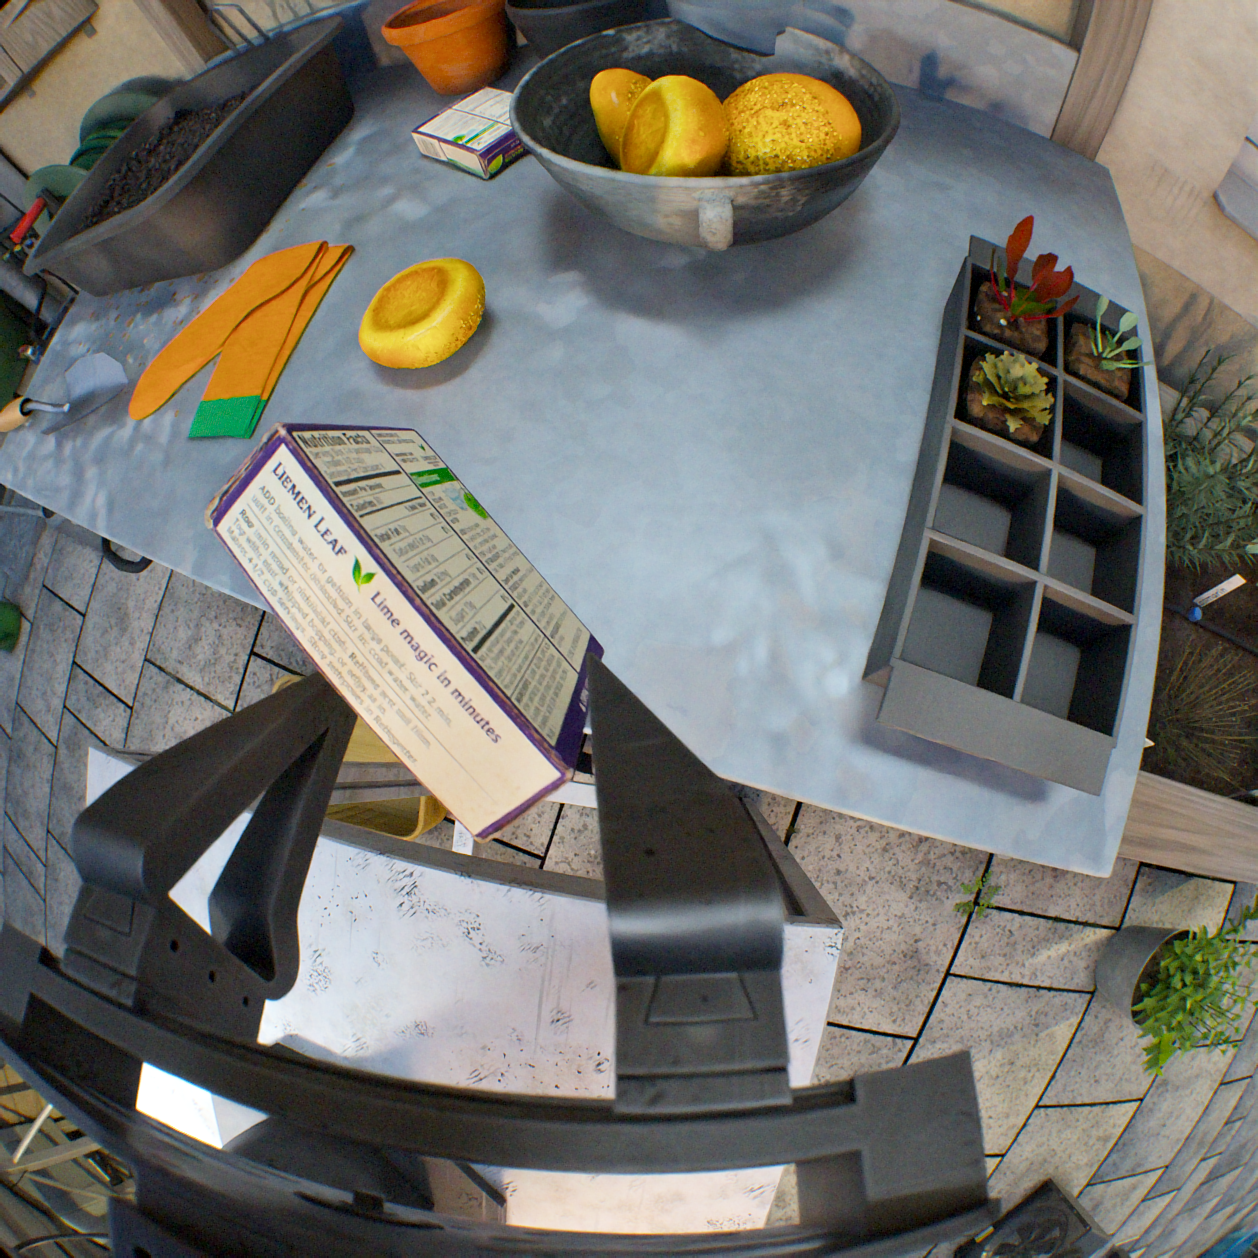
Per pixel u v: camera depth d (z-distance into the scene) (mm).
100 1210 688
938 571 252
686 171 225
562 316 321
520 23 295
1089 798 240
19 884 1296
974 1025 952
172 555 330
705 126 210
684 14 336
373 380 330
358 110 413
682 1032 61
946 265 301
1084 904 966
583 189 245
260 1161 185
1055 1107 865
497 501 304
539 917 266
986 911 1000
